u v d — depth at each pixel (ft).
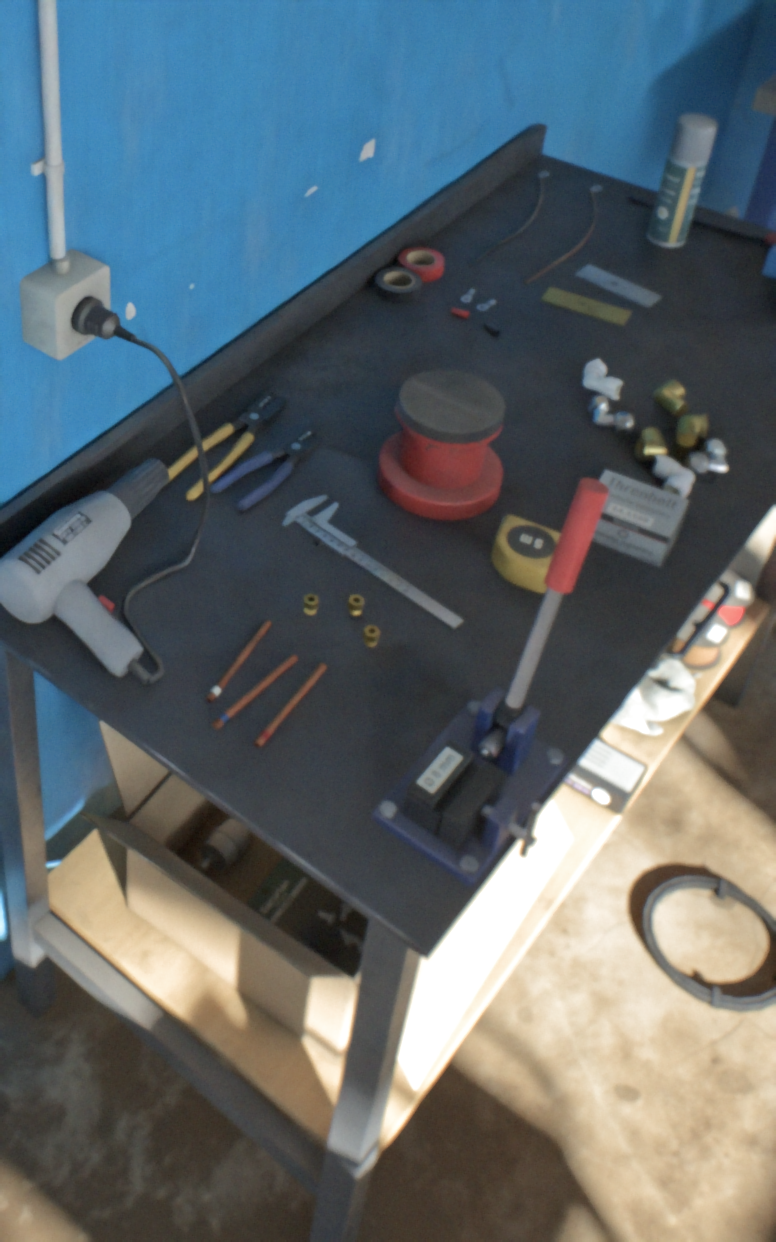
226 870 5.999
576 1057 6.120
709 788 7.213
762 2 9.144
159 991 5.585
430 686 4.346
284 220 5.582
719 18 8.619
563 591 3.752
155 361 5.285
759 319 5.865
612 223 6.541
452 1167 5.774
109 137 4.505
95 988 5.715
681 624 4.511
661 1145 5.810
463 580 4.709
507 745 3.963
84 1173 5.815
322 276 6.032
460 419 4.812
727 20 8.753
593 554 4.783
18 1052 6.241
